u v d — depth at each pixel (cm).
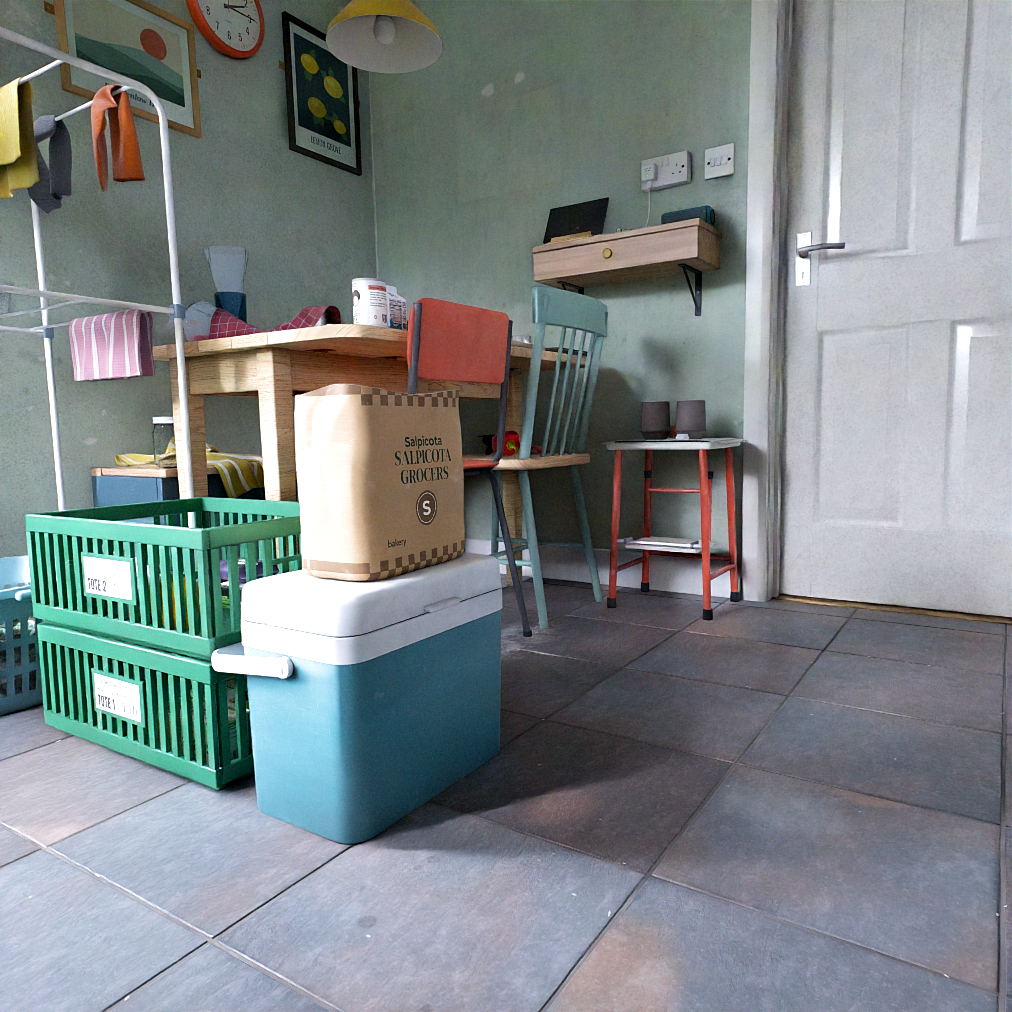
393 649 100.8
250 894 88.9
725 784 113.2
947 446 206.3
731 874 90.8
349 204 286.0
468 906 85.8
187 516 161.6
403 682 103.2
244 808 109.0
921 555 211.6
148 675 119.6
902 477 212.8
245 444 251.1
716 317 228.1
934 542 209.6
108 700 126.7
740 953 77.6
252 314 251.5
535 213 258.4
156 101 157.8
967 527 205.7
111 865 95.8
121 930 83.3
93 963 78.4
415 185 285.1
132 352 165.9
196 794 113.7
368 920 83.8
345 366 187.2
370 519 102.2
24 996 74.2
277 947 79.9
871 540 218.2
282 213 260.2
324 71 272.4
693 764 120.0
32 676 155.6
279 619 100.3
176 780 118.5
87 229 206.4
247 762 117.0
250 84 247.8
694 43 224.1
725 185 223.0
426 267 286.1
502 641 191.0
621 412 248.1
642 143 235.5
